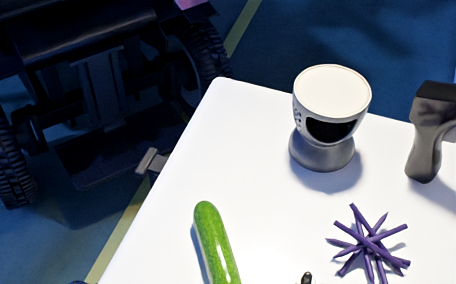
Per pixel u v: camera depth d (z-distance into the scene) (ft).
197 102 5.314
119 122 5.003
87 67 4.501
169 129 4.908
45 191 5.135
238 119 2.989
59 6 5.233
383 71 6.217
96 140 4.847
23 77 4.455
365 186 2.690
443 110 2.338
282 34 6.662
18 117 4.619
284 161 2.795
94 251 4.718
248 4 7.062
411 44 6.529
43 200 5.068
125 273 2.387
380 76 6.163
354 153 2.828
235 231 2.525
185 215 2.583
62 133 5.614
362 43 6.545
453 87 2.328
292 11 6.967
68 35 4.256
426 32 6.678
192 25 4.887
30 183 4.437
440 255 2.440
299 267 2.403
